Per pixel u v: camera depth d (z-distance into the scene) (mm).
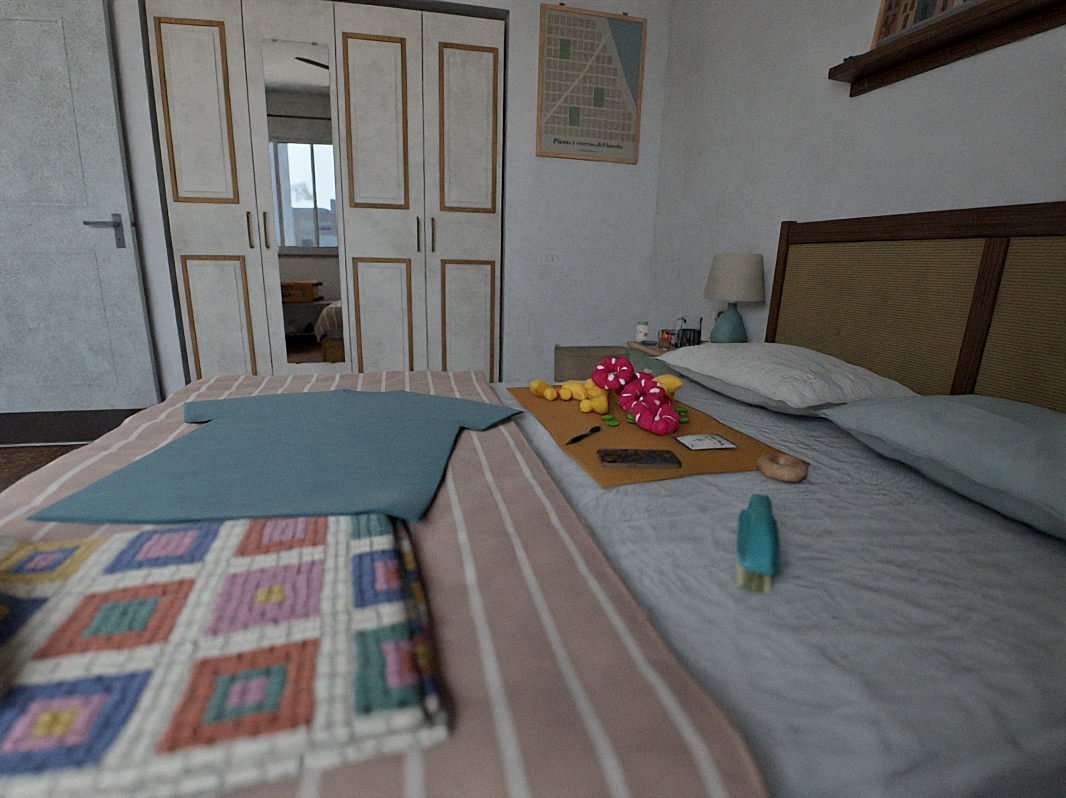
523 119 2491
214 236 2343
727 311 1917
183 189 2263
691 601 553
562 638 465
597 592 529
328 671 380
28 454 2199
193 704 344
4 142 1954
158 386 2365
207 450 862
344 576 499
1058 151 1000
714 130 2198
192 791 295
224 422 1016
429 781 315
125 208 2118
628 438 1072
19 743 303
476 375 1518
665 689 394
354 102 2325
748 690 433
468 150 2486
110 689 353
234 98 2214
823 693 432
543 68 2426
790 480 861
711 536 691
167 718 331
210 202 2296
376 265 2539
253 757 305
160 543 546
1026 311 1042
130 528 615
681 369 1554
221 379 1355
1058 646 485
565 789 315
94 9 1908
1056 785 408
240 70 2190
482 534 637
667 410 1126
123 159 2085
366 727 329
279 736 319
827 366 1275
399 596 471
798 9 1682
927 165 1284
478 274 2658
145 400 2338
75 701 340
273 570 508
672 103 2532
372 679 373
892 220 1334
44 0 1861
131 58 2071
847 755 380
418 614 464
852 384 1190
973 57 1151
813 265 1630
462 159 2491
